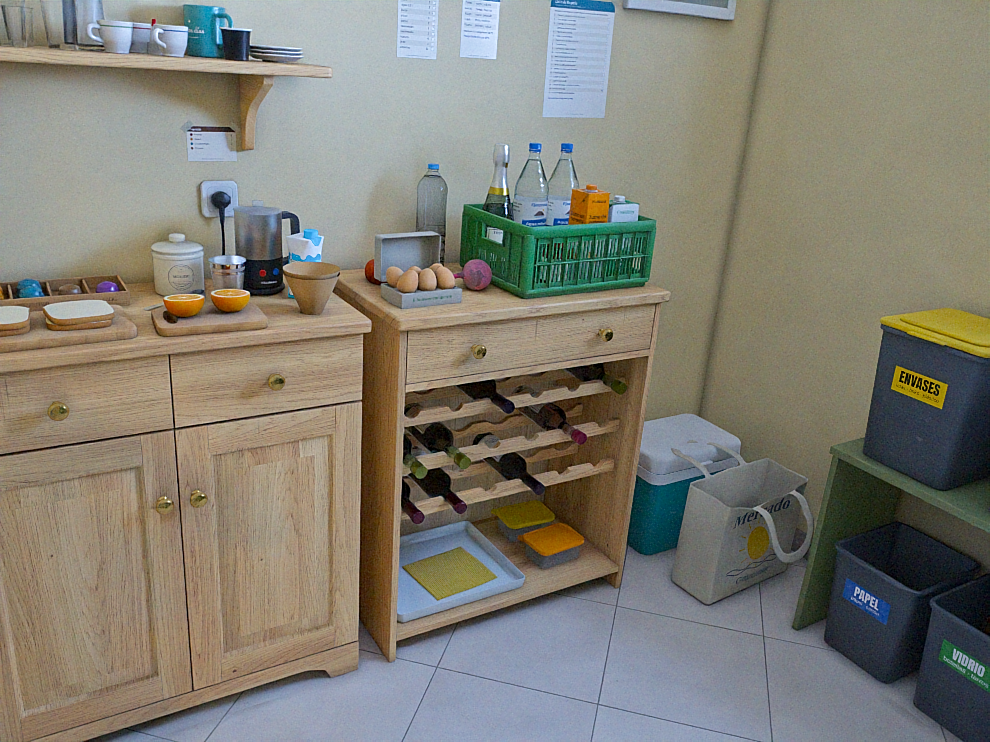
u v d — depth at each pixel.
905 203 2.241
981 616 2.146
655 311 2.149
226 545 1.757
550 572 2.366
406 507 2.032
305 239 1.774
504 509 2.548
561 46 2.212
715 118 2.575
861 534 2.252
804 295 2.556
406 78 2.023
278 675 1.936
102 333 1.491
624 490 2.352
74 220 1.756
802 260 2.546
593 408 2.428
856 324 2.415
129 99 1.732
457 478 2.316
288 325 1.658
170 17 1.720
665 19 2.355
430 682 2.035
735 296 2.793
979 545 2.187
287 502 1.793
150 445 1.594
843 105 2.362
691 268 2.742
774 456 2.737
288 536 1.824
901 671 2.151
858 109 2.324
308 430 1.759
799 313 2.581
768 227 2.640
